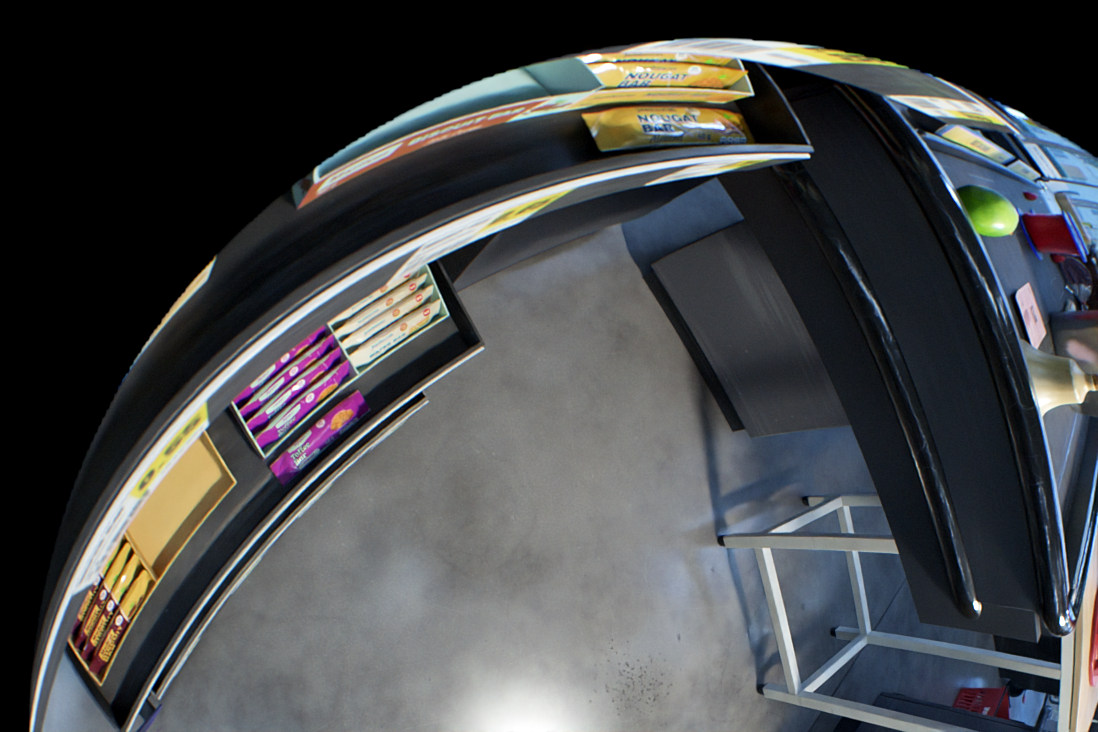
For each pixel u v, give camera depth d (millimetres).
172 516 316
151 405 64
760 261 788
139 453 58
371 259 91
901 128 164
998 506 429
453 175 105
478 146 100
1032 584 469
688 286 919
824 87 153
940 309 307
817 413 1055
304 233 75
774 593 1290
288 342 100
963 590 527
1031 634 522
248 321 83
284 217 58
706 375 1148
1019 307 368
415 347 474
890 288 315
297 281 90
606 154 143
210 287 53
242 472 375
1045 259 483
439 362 508
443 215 97
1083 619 788
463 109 71
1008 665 1313
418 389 483
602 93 97
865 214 263
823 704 1374
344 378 420
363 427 450
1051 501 385
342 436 458
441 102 52
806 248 322
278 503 412
